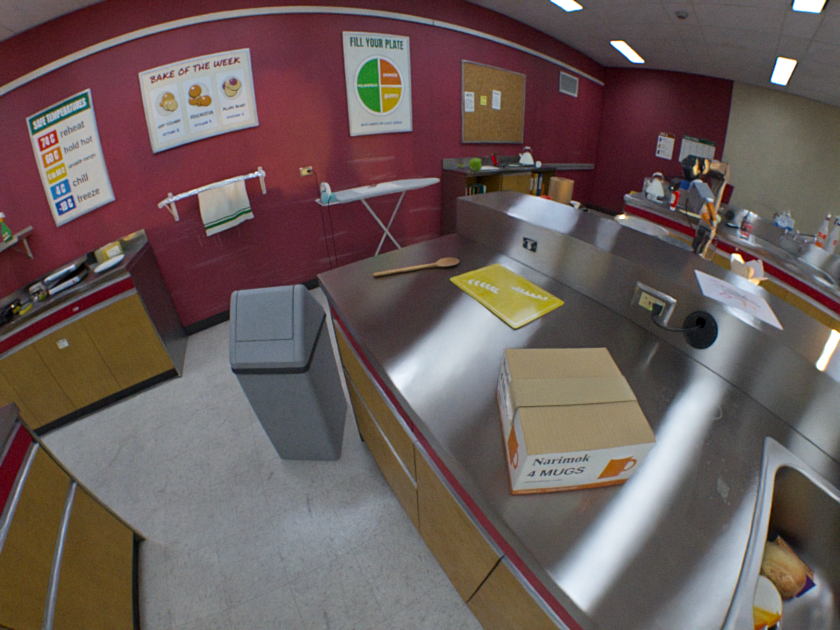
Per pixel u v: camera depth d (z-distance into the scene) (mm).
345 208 2716
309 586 881
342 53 2034
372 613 813
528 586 375
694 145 3169
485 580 525
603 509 321
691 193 721
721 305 449
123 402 1587
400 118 2592
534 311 721
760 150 2238
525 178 3339
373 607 832
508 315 712
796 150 1734
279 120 2032
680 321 544
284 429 1213
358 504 1184
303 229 2567
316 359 1153
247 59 1659
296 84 1968
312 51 1901
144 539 880
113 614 465
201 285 2203
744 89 2101
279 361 1007
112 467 1154
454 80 2703
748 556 187
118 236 1615
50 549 362
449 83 2691
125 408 1543
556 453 305
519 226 931
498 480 383
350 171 2580
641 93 3603
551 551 291
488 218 1047
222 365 1960
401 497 1024
